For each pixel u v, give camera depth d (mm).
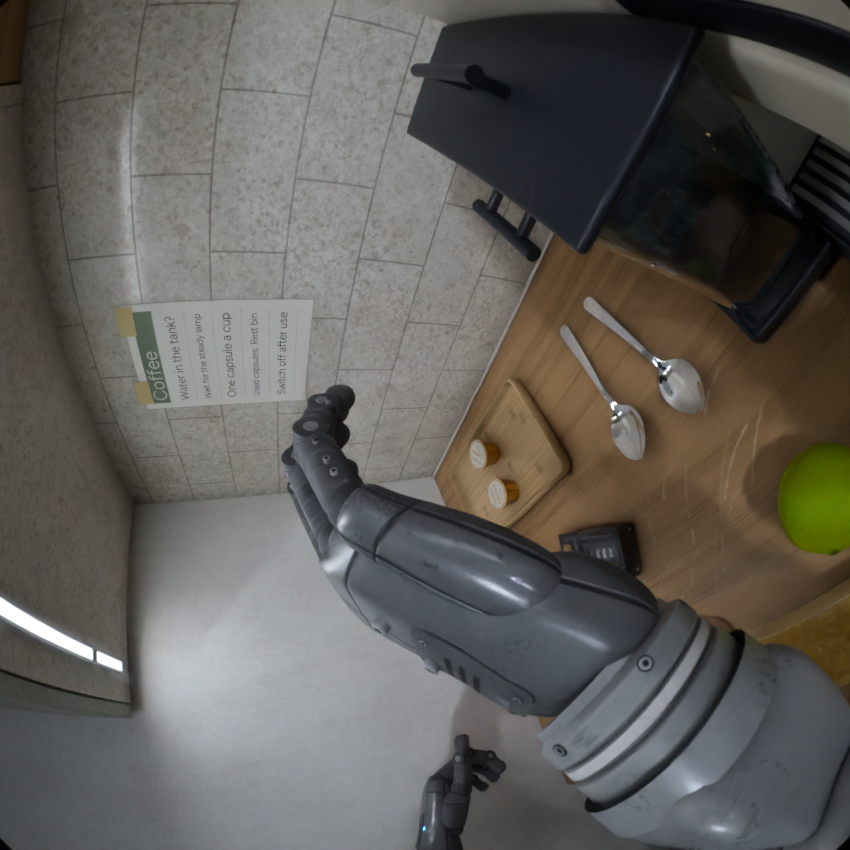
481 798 341
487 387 549
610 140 80
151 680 335
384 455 625
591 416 374
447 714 427
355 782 329
